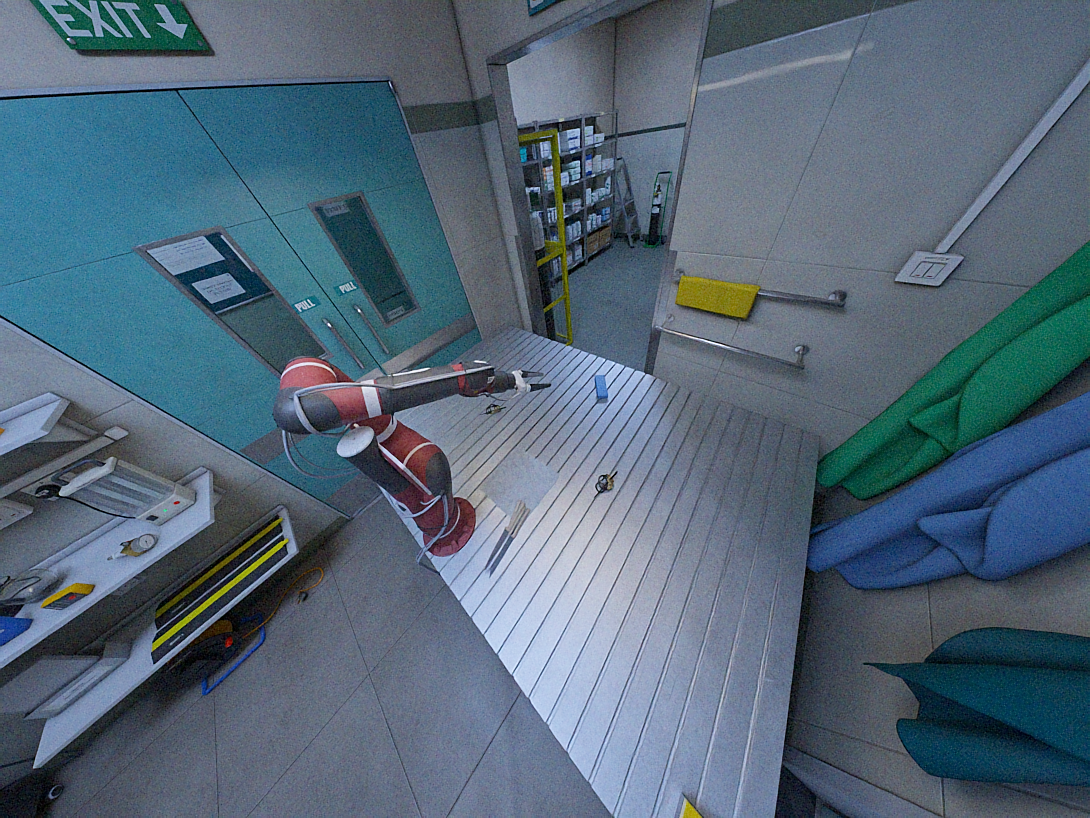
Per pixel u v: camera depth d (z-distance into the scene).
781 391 1.260
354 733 1.118
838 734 0.753
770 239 0.973
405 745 1.075
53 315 0.788
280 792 1.031
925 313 0.827
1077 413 0.439
